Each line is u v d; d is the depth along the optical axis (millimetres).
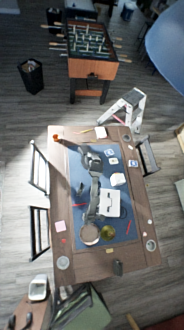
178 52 158
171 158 2478
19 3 3932
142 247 1130
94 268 1018
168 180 2294
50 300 1398
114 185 1278
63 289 1514
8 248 1577
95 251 1065
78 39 2162
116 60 1852
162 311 1569
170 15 171
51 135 1383
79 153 1359
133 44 3919
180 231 2000
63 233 1078
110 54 1987
